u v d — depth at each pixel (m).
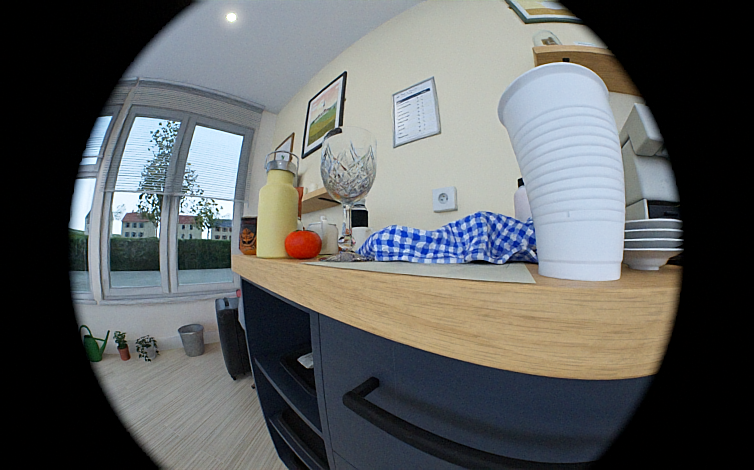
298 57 1.143
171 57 0.604
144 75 0.560
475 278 0.097
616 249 0.060
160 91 0.833
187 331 1.224
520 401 0.084
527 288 0.074
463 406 0.107
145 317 0.962
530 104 0.079
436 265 0.185
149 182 0.958
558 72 0.057
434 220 0.723
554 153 0.076
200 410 0.641
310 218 1.279
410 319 0.113
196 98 1.132
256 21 0.683
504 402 0.090
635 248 0.069
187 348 1.098
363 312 0.137
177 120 1.096
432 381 0.124
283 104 1.735
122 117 0.585
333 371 0.198
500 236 0.215
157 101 0.849
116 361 0.556
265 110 1.779
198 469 0.286
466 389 0.107
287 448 0.491
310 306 0.184
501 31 0.452
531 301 0.072
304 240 0.267
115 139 0.581
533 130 0.084
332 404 0.203
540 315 0.069
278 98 1.624
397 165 0.830
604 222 0.062
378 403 0.156
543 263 0.099
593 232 0.066
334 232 0.536
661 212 0.095
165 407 0.522
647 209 0.118
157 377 0.710
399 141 0.816
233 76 1.163
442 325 0.100
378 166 0.900
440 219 0.708
